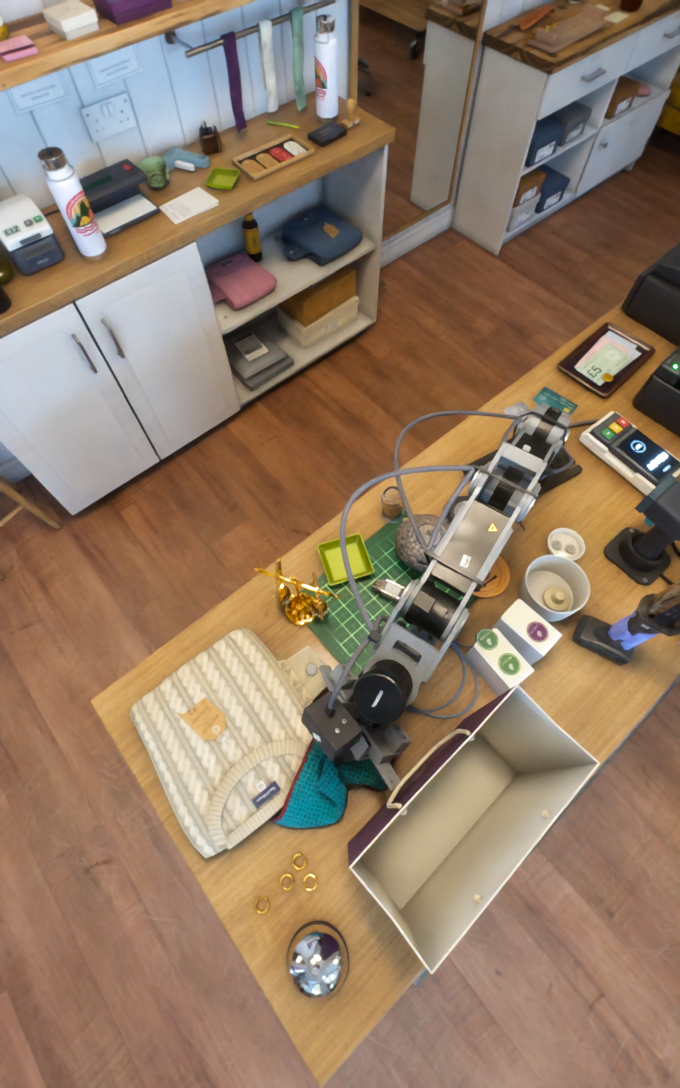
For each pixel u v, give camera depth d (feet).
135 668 2.984
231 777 2.555
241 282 6.404
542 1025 4.489
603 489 3.488
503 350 8.177
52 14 3.924
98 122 4.971
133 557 6.616
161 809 2.651
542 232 9.526
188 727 2.670
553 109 7.399
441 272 9.058
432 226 9.286
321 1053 2.216
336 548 3.286
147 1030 4.515
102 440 6.061
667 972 4.640
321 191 7.195
